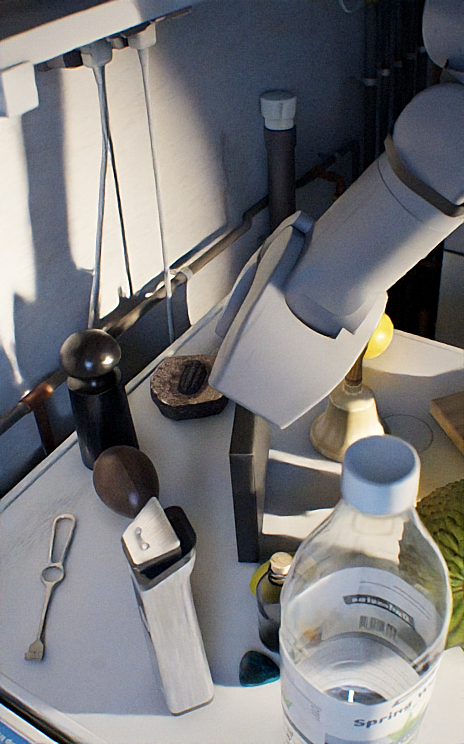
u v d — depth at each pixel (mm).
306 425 813
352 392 750
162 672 523
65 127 789
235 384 525
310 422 816
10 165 741
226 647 610
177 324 1093
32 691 582
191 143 989
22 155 750
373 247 471
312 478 753
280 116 1043
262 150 1147
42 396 832
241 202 1141
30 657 598
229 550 689
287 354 517
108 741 546
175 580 466
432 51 420
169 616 487
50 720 562
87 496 751
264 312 507
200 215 1059
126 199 914
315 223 522
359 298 502
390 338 878
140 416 840
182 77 929
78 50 718
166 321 1067
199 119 987
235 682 583
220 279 1156
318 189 1349
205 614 636
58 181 807
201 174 1031
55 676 593
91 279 904
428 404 826
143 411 846
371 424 762
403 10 1324
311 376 523
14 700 588
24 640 622
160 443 805
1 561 690
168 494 748
